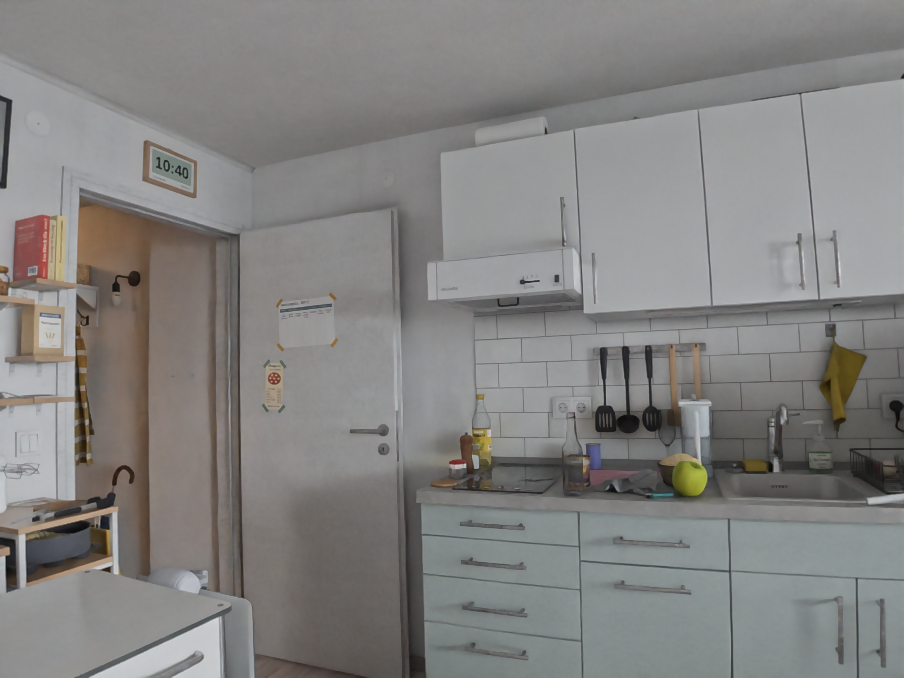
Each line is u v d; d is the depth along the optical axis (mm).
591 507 1584
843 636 1329
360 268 2439
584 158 1919
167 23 1655
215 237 2777
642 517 1560
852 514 1347
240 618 1078
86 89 2002
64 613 927
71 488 1901
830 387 1883
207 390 2807
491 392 2336
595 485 1772
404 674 2293
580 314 2218
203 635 937
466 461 2060
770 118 1708
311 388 2501
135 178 2221
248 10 1618
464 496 1724
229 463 2678
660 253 1813
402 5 1628
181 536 2829
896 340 1820
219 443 2722
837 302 1666
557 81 2094
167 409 2903
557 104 2279
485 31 1769
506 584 1692
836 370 1820
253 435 2608
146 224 3143
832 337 1867
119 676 796
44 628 866
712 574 1485
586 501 1590
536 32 1780
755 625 1439
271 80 2022
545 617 1644
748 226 1719
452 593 1754
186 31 1701
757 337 1981
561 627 1625
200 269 2865
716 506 1465
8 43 1687
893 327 1825
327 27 1721
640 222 1840
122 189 2150
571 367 2221
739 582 1460
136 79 1961
